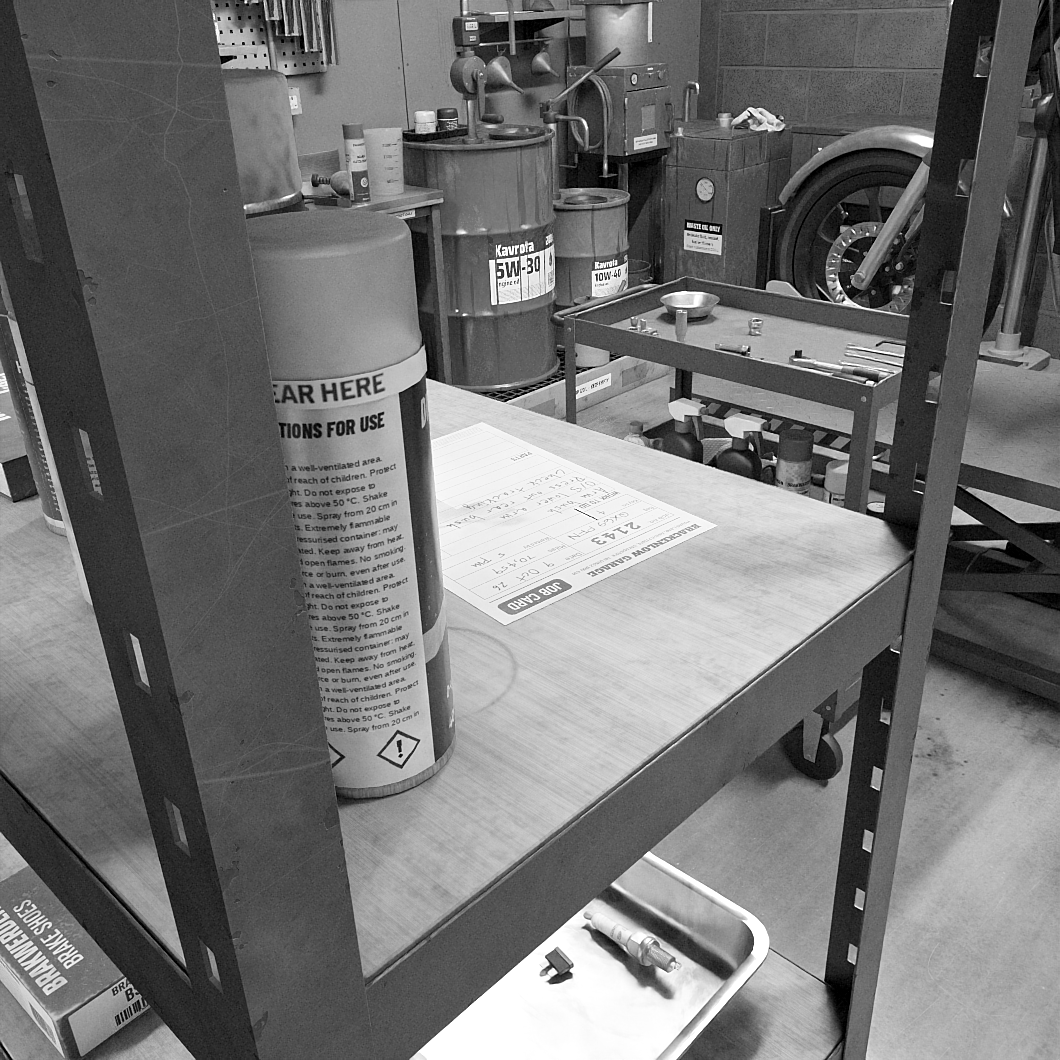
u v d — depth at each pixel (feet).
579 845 1.260
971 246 1.538
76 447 0.738
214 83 0.658
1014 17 1.416
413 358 1.097
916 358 1.749
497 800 1.274
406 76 13.223
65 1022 2.266
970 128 1.566
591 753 1.346
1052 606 8.925
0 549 1.909
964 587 8.422
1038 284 14.744
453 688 1.481
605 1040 2.317
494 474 2.123
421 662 1.236
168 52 0.632
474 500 2.020
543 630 1.606
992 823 6.911
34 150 0.614
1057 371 14.481
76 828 1.259
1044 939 6.085
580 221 13.635
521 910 1.210
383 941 1.093
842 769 7.420
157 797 0.894
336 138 12.767
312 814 0.911
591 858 1.289
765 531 1.867
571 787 1.290
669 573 1.747
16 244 0.682
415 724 1.262
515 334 12.919
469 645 1.576
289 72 12.030
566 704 1.439
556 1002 2.407
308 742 0.882
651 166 15.422
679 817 1.427
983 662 8.218
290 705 0.855
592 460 2.172
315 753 0.891
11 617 1.696
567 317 7.231
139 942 1.139
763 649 1.540
